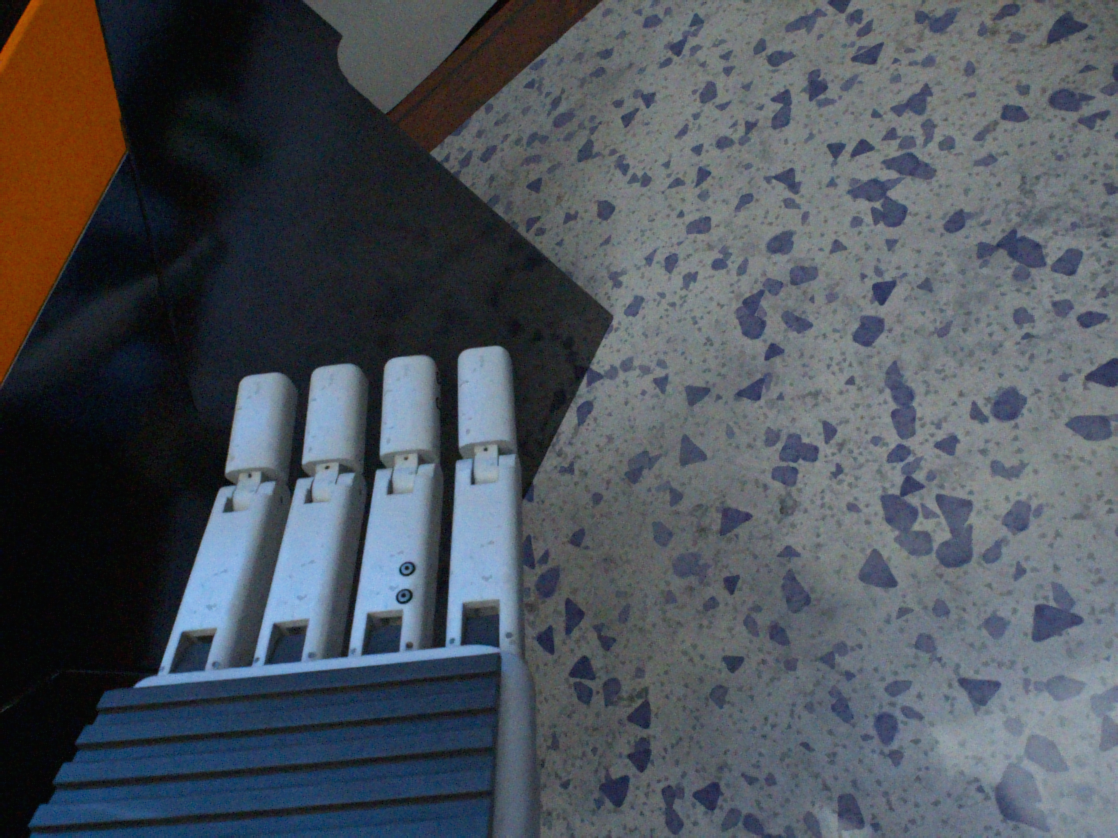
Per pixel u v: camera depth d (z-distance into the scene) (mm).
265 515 168
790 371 311
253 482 176
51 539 212
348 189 244
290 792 106
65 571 217
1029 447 252
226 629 147
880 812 241
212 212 214
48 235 192
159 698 123
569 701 318
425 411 180
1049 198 275
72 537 216
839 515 281
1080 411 247
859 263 310
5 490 199
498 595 146
